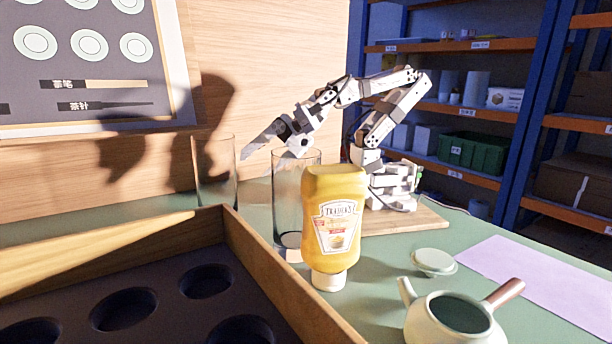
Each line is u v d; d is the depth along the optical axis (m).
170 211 0.554
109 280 0.300
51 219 0.515
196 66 0.525
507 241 0.483
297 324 0.241
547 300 0.360
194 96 0.523
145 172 0.592
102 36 0.454
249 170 0.714
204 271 0.328
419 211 0.554
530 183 1.911
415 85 0.493
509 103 1.598
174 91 0.506
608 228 1.221
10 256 0.261
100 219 0.519
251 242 0.296
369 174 0.529
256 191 0.651
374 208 0.556
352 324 0.320
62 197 0.530
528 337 0.310
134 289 0.291
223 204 0.355
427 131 2.054
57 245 0.277
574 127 1.257
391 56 2.202
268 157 0.731
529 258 0.440
